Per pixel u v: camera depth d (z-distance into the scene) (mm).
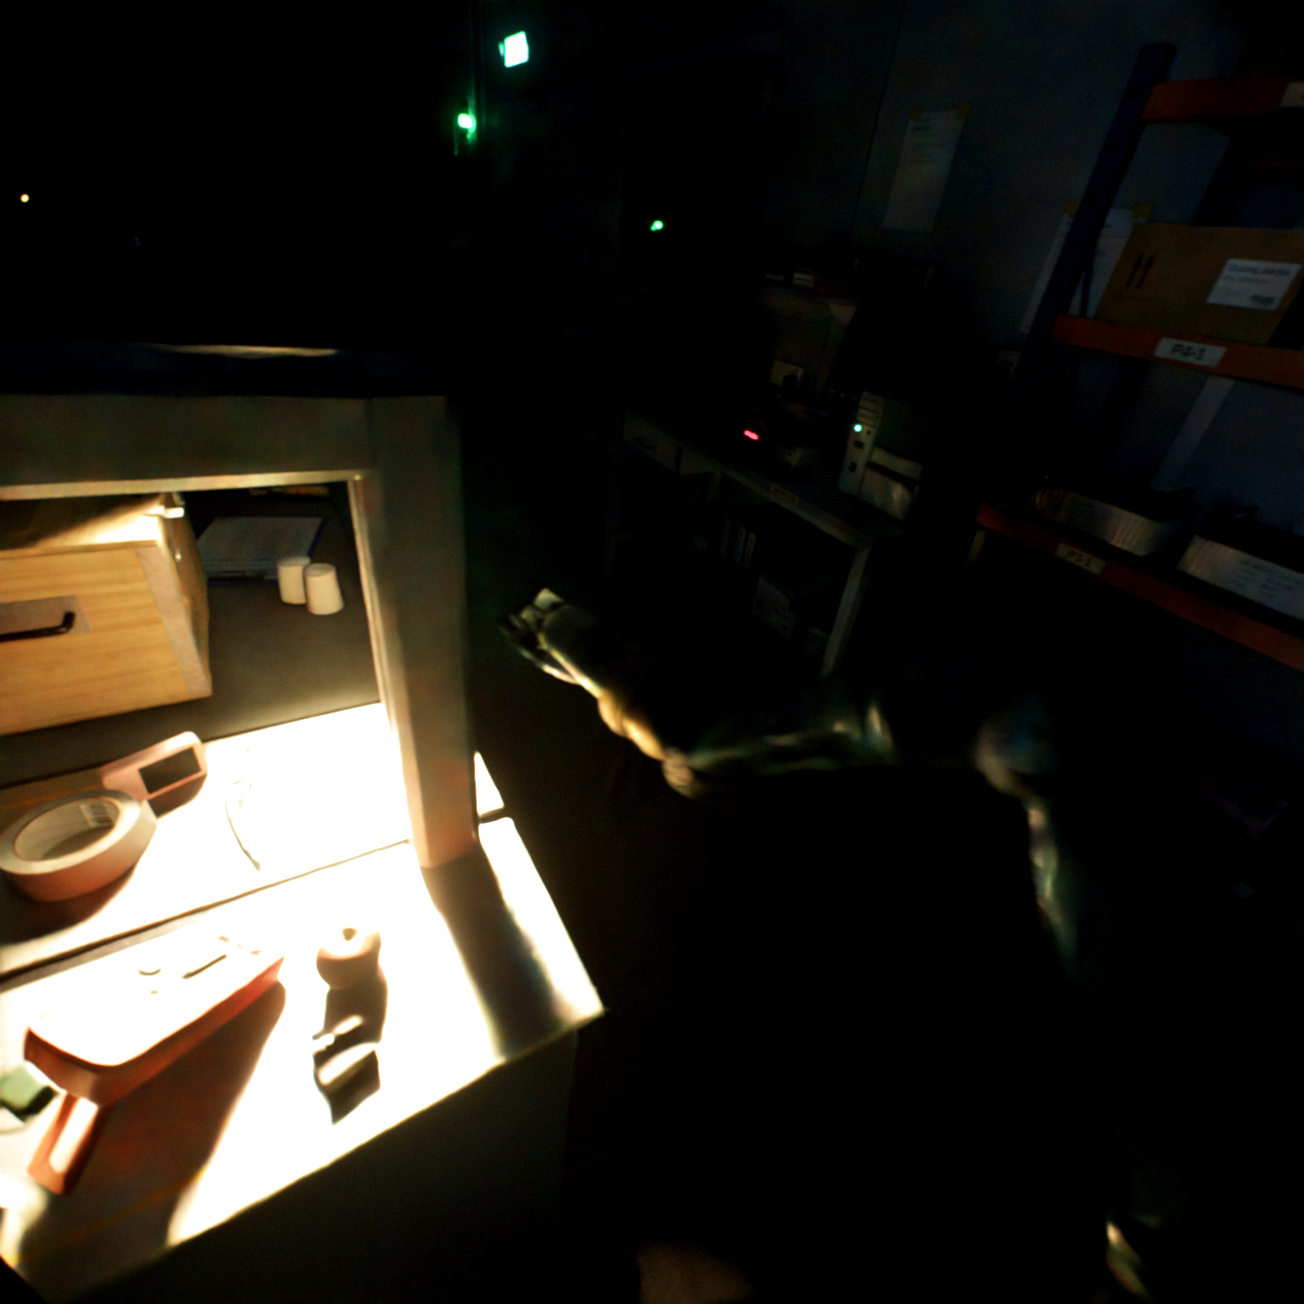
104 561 718
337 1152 498
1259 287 1053
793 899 1664
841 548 2555
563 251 4077
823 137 2242
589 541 3378
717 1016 1384
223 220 6186
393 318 6808
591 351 4018
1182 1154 191
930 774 271
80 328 5886
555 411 3652
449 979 620
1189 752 1357
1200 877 203
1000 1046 1410
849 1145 1213
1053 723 217
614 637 461
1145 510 1265
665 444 2373
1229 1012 193
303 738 863
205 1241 479
